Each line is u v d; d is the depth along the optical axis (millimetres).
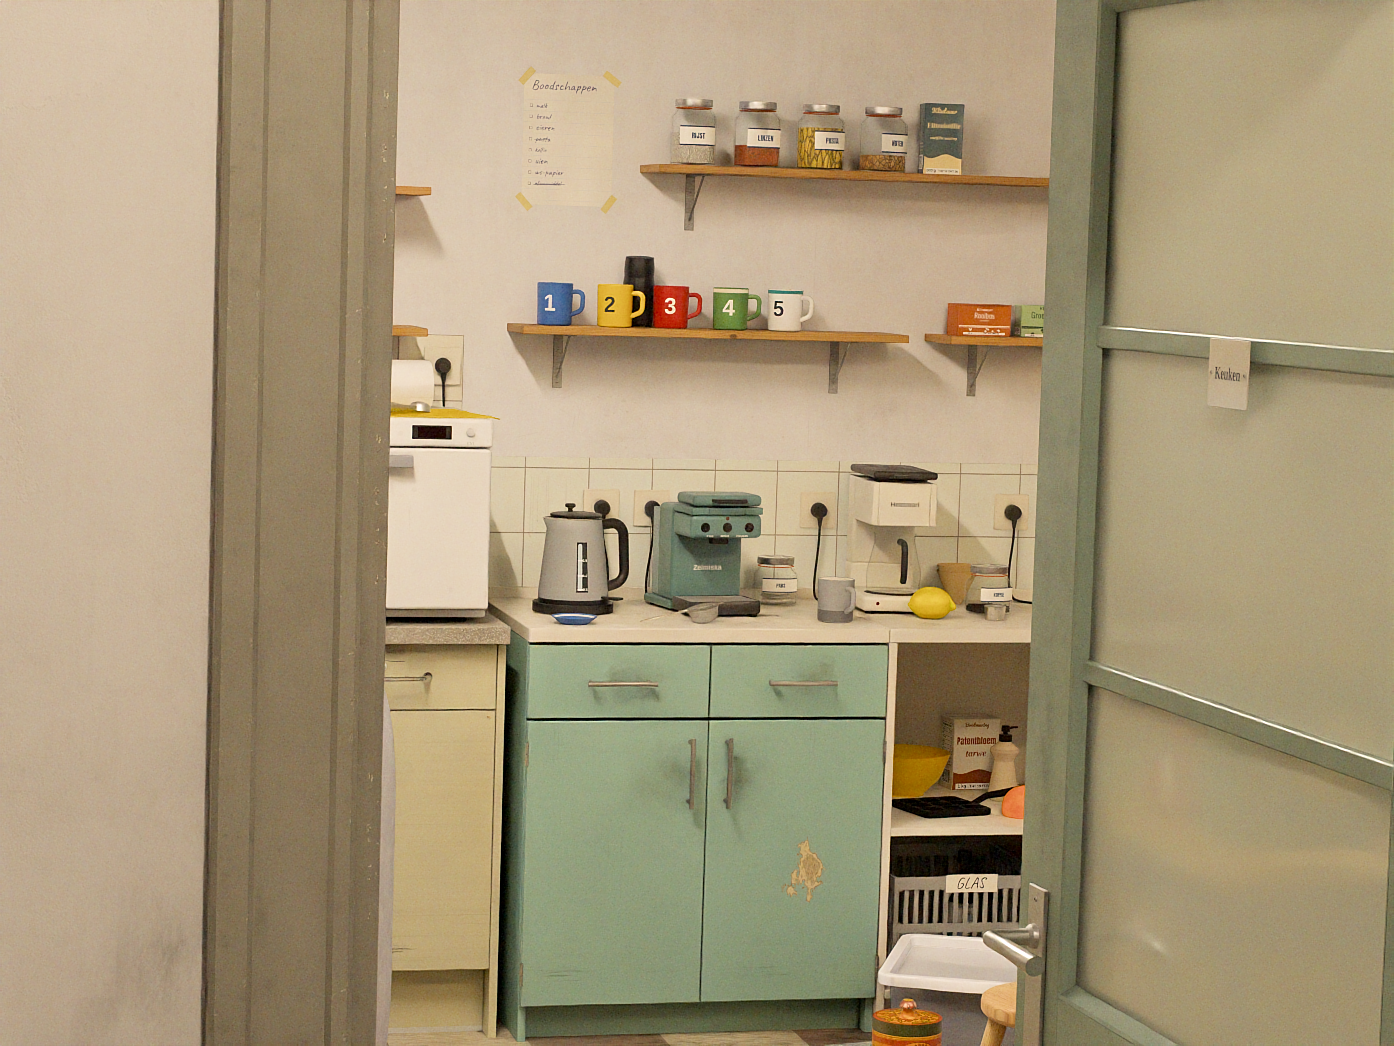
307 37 2072
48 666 2084
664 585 7429
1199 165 2976
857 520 7625
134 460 2085
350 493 2105
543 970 7071
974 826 7284
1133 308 3118
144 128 2067
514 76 7477
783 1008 7272
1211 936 2942
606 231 7561
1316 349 2728
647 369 7615
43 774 2090
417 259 7464
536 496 7573
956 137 7633
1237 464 2896
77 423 2075
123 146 2065
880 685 7192
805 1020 7287
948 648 7827
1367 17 2666
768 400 7690
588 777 7055
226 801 2097
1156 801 3060
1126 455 3132
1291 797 2790
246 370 2075
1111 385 3168
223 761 2094
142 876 2111
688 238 7609
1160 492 3055
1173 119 3032
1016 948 3190
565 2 7489
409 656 7003
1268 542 2835
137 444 2085
